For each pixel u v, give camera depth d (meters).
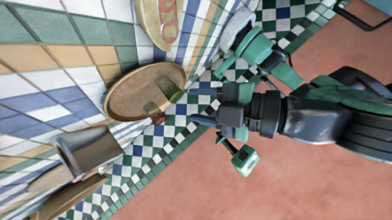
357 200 0.404
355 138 0.068
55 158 0.245
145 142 0.571
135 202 0.564
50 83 0.135
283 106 0.088
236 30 0.303
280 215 0.445
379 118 0.058
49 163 0.242
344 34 0.451
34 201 0.324
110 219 0.583
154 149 0.559
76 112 0.193
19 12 0.086
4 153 0.160
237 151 0.358
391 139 0.057
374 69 0.424
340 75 0.120
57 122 0.181
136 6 0.126
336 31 0.457
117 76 0.193
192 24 0.223
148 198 0.553
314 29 0.466
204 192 0.505
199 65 0.399
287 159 0.455
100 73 0.169
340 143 0.075
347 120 0.069
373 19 0.436
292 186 0.445
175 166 0.539
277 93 0.090
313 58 0.465
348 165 0.417
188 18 0.204
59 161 0.262
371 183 0.401
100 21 0.123
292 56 0.480
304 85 0.147
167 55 0.241
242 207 0.472
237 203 0.477
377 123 0.059
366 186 0.403
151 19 0.138
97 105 0.214
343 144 0.074
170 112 0.559
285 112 0.085
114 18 0.129
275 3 0.504
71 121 0.199
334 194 0.418
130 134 0.446
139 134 0.527
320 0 0.471
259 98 0.097
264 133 0.094
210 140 0.518
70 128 0.209
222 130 0.130
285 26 0.489
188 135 0.535
